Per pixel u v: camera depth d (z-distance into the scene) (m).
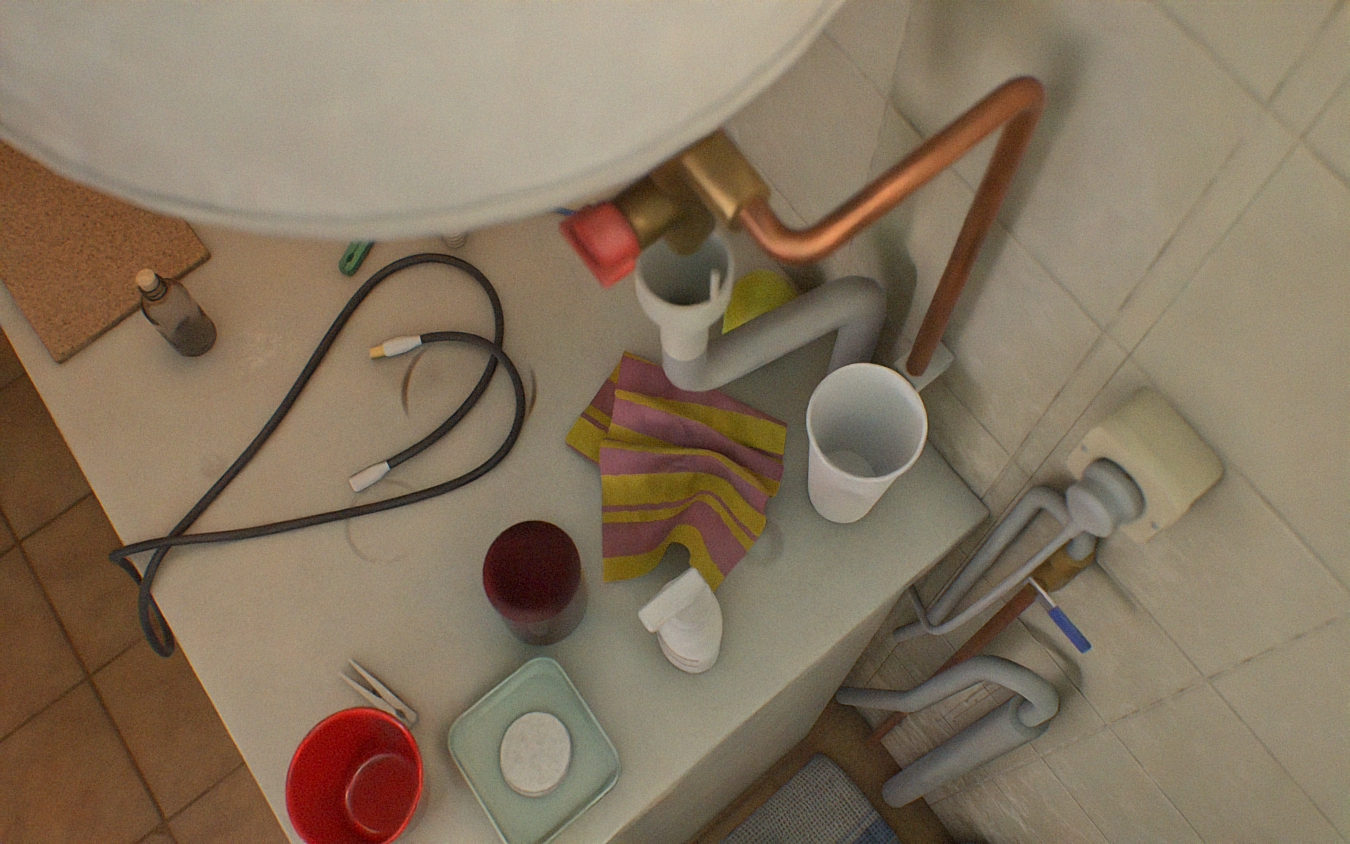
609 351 0.997
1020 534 0.923
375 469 0.948
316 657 0.906
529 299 1.016
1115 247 0.626
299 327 1.007
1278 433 0.599
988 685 1.189
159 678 1.774
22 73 0.326
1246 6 0.471
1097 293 0.662
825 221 0.517
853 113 0.778
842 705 1.753
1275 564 0.664
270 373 0.991
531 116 0.337
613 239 0.553
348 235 0.371
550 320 1.008
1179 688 0.845
